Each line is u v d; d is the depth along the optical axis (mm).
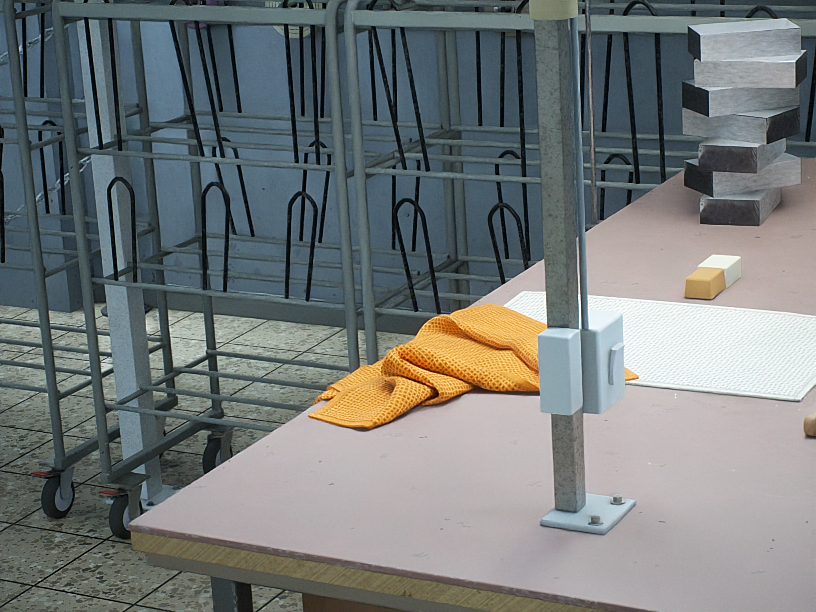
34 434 5162
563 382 2016
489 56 5402
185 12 4026
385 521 2111
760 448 2241
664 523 2064
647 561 1980
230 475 2258
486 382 2459
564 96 1972
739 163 3082
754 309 2698
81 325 6019
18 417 5290
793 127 3120
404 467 2250
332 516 2131
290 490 2206
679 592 1911
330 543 2066
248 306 5981
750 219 3098
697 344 2578
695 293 2766
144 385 4537
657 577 1944
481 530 2074
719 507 2094
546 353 2016
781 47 3085
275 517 2138
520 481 2192
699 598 1896
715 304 2742
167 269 4411
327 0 4180
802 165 3442
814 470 2173
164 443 4625
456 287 4396
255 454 2314
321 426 2388
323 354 5631
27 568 4377
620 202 5344
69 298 6135
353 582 2030
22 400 5415
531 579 1957
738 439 2270
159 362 5649
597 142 5327
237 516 2146
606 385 2081
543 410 2035
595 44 5252
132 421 4635
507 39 5364
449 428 2356
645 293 2808
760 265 2902
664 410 2371
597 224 3178
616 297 2798
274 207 5855
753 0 5024
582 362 2069
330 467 2263
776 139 3091
